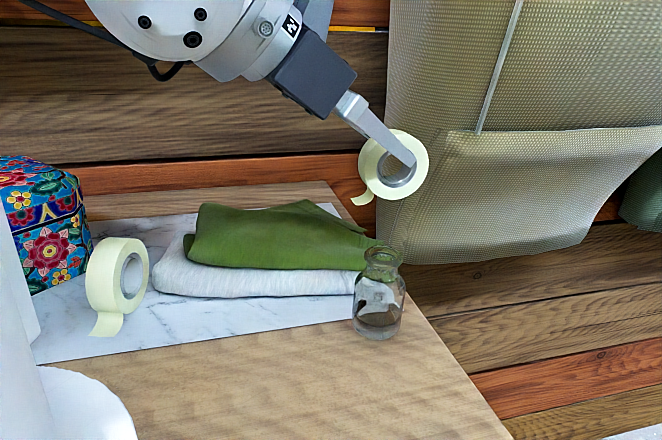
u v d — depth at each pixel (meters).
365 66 0.562
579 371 0.953
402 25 0.449
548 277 0.808
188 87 0.518
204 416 0.255
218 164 0.565
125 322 0.325
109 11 0.186
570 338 0.898
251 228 0.379
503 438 0.247
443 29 0.386
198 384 0.276
